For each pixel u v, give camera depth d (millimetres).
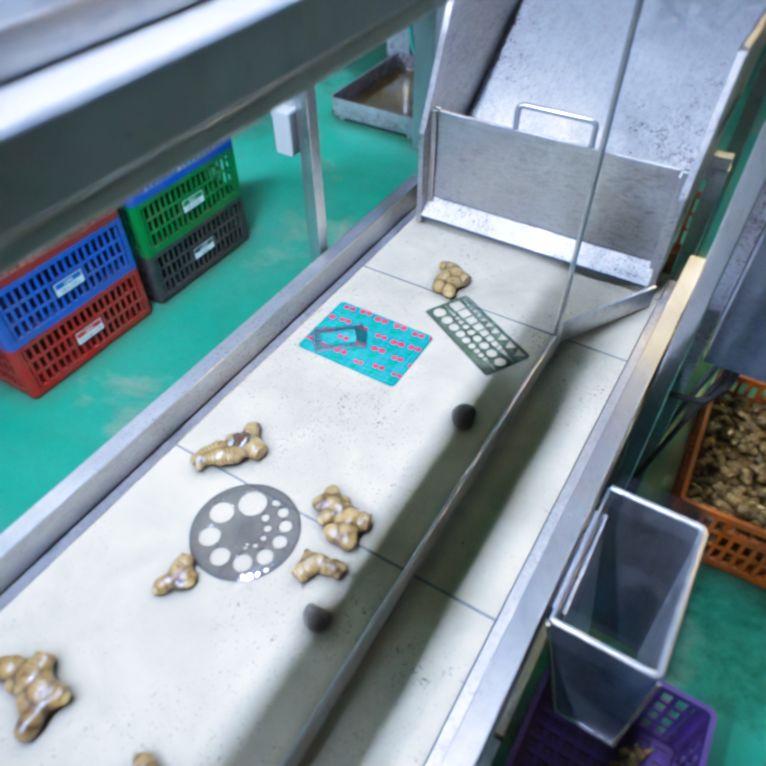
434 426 1167
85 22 384
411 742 819
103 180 386
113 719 842
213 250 3134
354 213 3372
